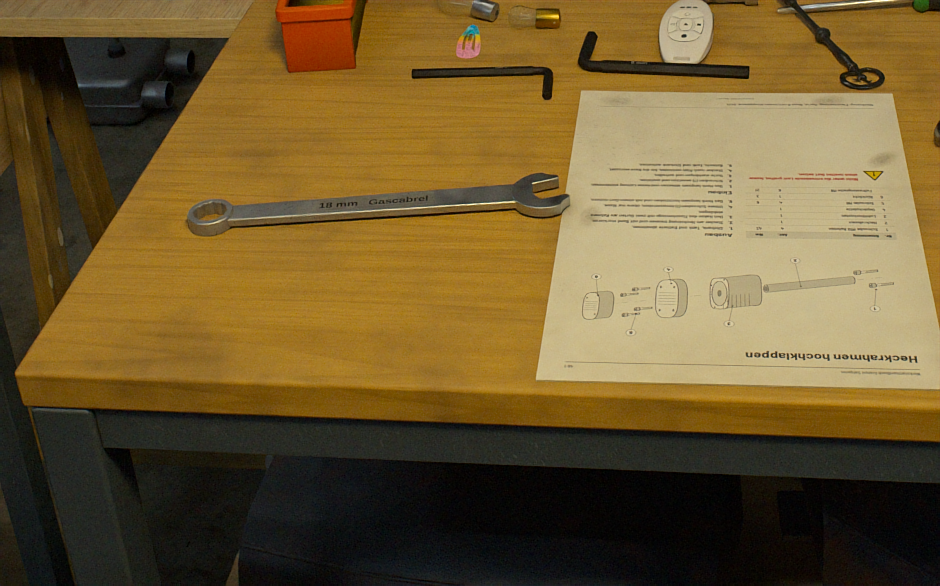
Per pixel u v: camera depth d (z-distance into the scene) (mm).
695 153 982
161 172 1001
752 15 1152
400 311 855
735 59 1092
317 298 870
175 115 2798
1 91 1599
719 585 1027
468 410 800
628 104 1040
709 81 1066
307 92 1085
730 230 904
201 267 904
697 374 792
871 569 1007
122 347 841
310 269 896
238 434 833
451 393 797
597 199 941
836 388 778
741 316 832
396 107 1059
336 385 804
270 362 822
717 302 844
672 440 798
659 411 785
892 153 968
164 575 1817
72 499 865
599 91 1057
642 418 789
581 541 1017
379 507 1057
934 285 849
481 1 1164
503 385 795
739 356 803
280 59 1132
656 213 924
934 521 1039
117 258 917
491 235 916
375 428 819
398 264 895
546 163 984
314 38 1100
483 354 818
